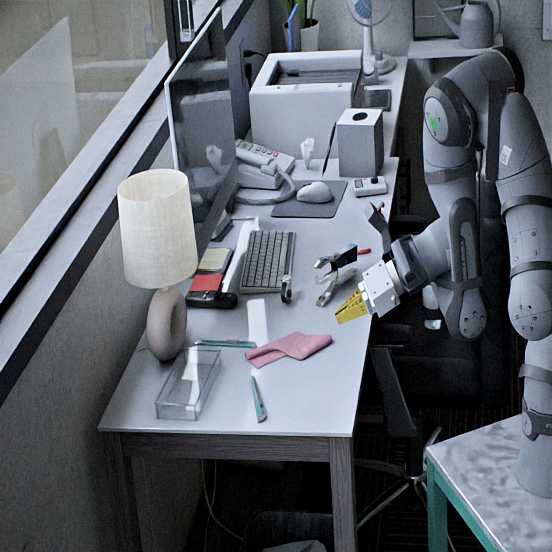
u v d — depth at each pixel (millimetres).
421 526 3298
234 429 2280
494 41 4143
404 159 4426
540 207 2055
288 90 3436
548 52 4212
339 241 2945
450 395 2856
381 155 3323
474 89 2086
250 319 2649
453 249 2274
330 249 2912
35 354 2114
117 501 2401
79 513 2343
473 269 2293
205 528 3180
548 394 2156
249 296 2743
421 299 3175
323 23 4329
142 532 2770
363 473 3534
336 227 3017
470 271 2292
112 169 2662
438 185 2263
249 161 3273
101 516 2476
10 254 2437
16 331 2048
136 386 2453
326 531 2685
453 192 2252
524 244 2068
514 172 2052
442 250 2338
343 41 4339
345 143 3257
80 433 2348
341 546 2336
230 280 2823
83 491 2366
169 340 2478
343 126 3240
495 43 4122
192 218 2451
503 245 2691
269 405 2340
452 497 2308
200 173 2705
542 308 2027
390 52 4321
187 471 3183
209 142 2795
